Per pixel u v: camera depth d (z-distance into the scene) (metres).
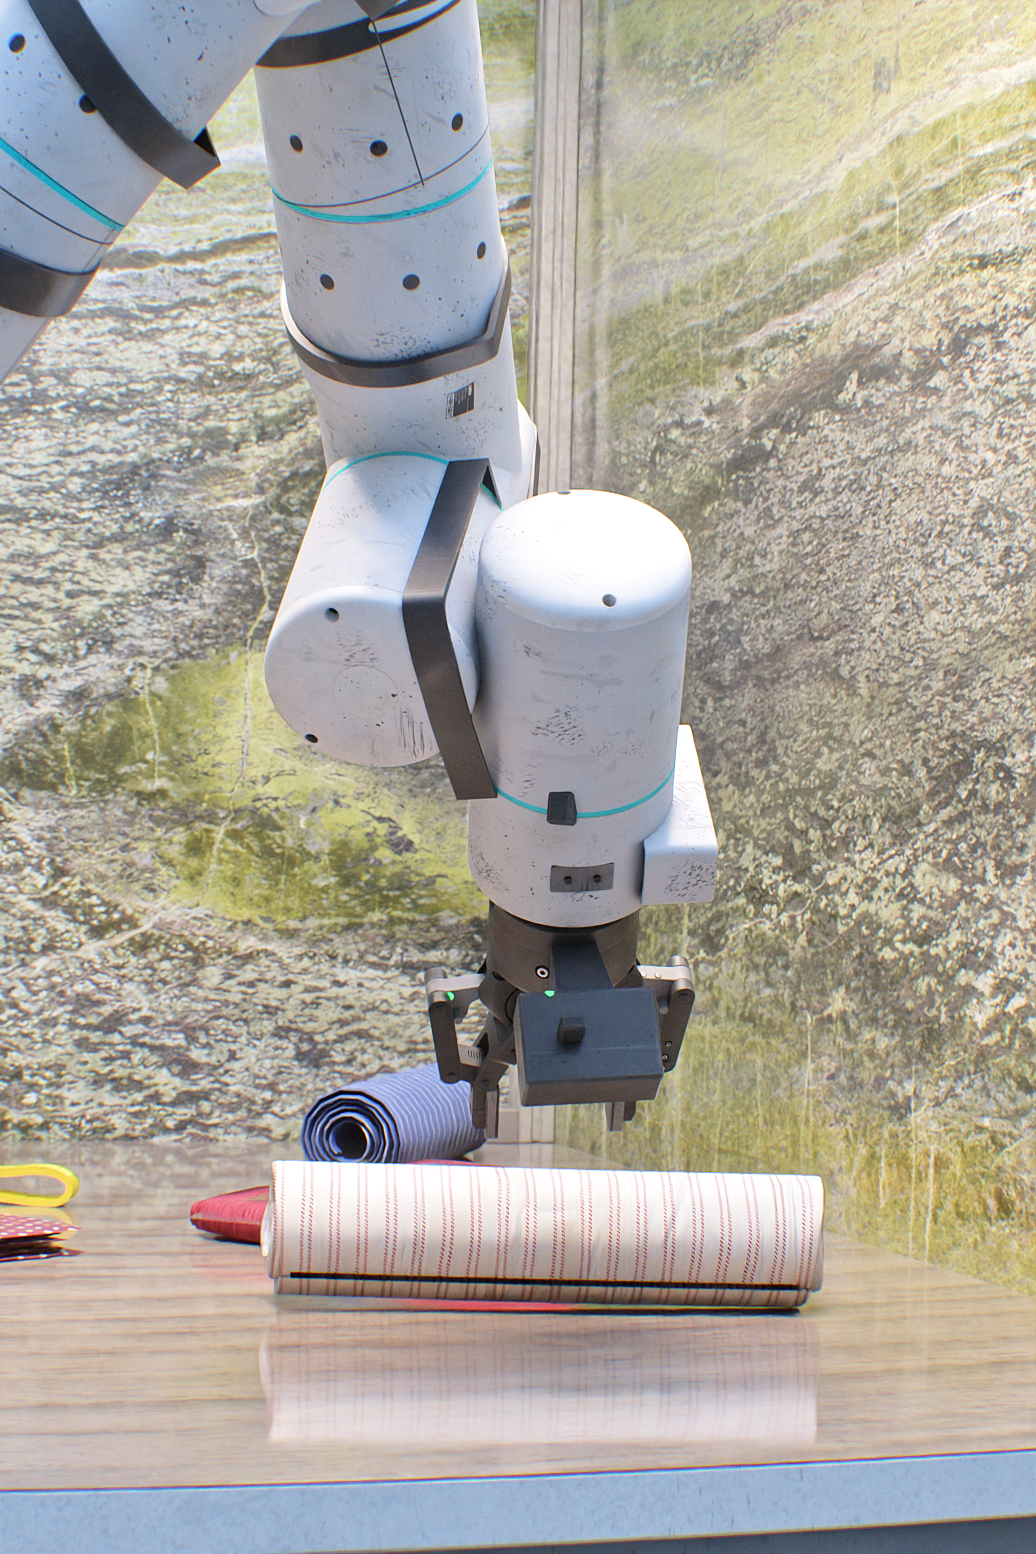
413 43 1.468
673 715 1.584
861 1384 1.609
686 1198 1.823
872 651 2.149
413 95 1.483
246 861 2.669
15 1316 1.743
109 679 2.634
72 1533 1.316
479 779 1.590
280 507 2.677
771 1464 1.412
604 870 1.611
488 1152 2.634
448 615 1.549
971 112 2.023
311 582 1.557
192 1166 2.475
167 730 2.649
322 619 1.542
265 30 1.372
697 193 2.465
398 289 1.539
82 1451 1.391
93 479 2.629
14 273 1.364
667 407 2.515
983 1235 1.973
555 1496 1.380
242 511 2.667
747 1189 1.832
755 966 2.324
